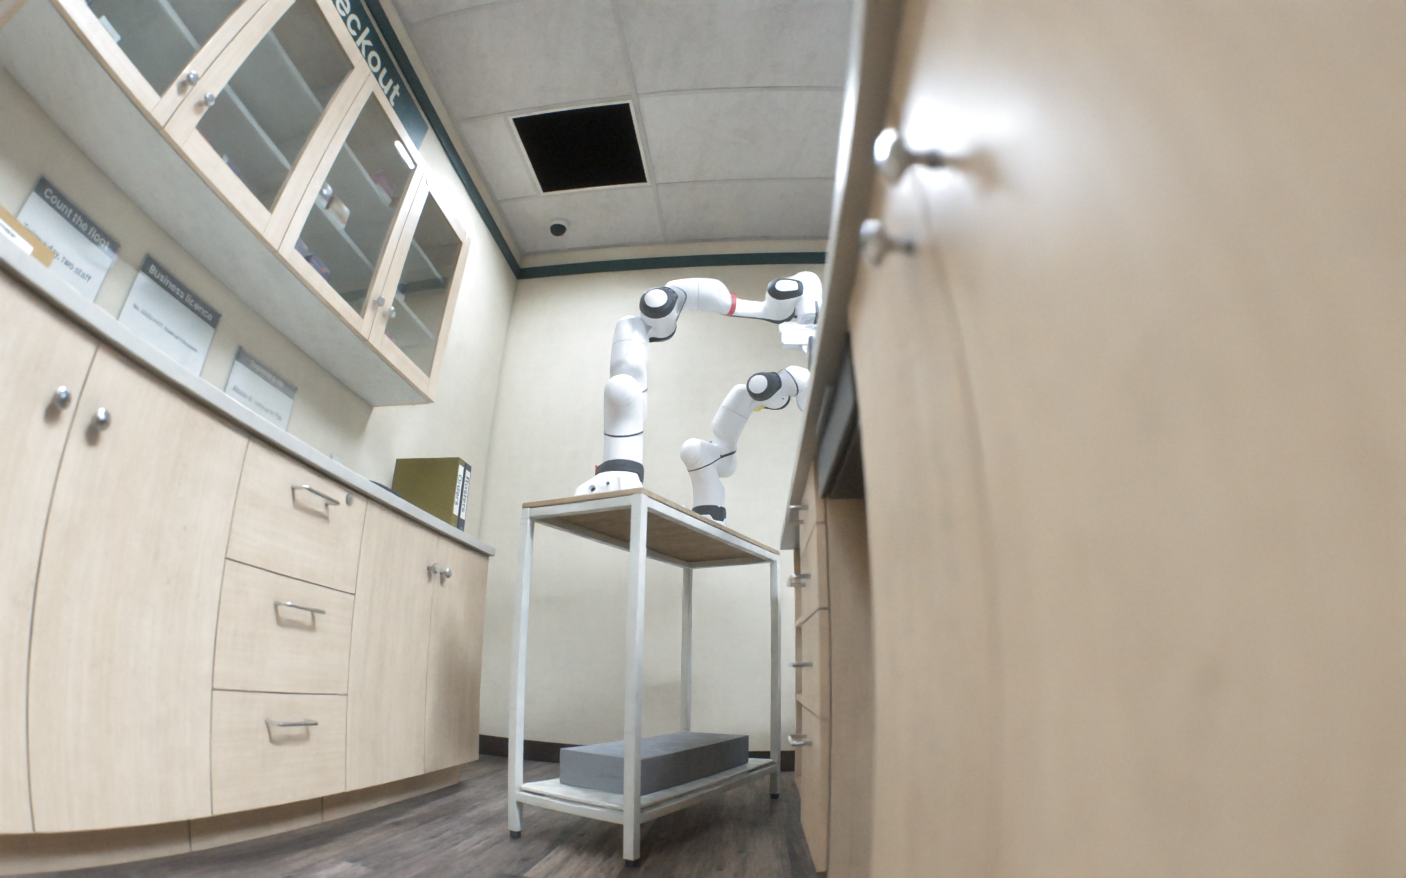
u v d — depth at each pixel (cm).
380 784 141.8
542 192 302.2
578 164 284.1
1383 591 5.7
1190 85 9.7
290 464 113.0
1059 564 19.9
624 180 296.2
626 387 169.6
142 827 62.6
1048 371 20.7
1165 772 11.7
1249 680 9.2
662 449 301.3
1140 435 14.7
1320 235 7.0
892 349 46.9
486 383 307.4
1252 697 9.0
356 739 125.3
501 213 316.8
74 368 58.5
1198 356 11.7
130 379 70.2
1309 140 6.5
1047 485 21.1
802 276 191.6
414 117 210.8
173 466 80.2
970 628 29.3
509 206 312.7
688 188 302.9
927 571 38.0
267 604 102.4
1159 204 12.4
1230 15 7.3
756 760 192.9
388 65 184.9
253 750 90.2
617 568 282.6
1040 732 19.9
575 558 286.1
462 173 264.4
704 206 316.2
